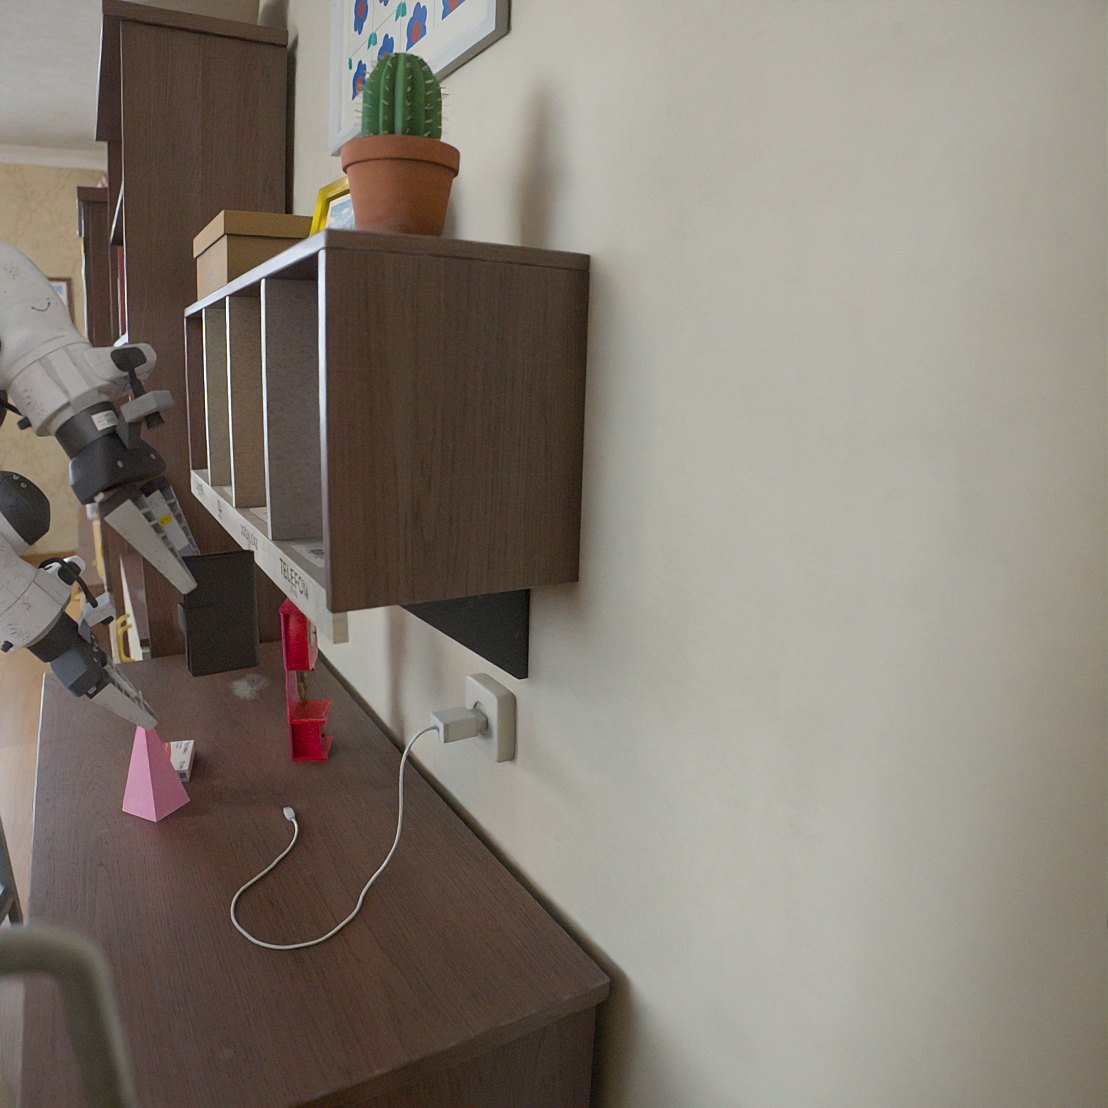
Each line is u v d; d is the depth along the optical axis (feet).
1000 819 1.364
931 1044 1.516
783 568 1.775
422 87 2.163
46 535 17.212
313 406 2.684
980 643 1.377
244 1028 2.157
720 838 2.044
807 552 1.710
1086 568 1.199
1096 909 1.217
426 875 2.960
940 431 1.404
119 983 2.277
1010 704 1.334
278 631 5.617
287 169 5.115
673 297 1.988
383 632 4.167
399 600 2.195
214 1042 2.095
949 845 1.460
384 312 1.993
